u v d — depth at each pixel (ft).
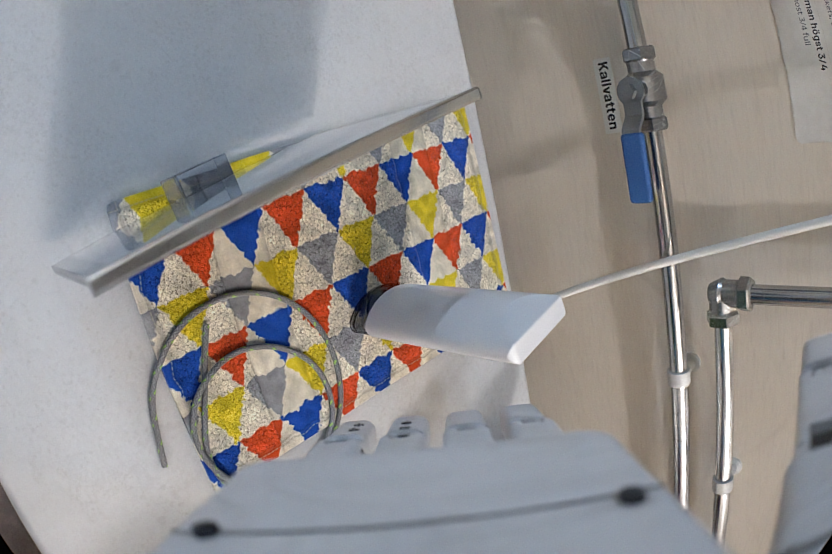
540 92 1.615
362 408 1.232
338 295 1.173
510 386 1.564
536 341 0.903
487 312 0.942
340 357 1.178
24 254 0.783
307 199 1.121
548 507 0.266
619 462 0.312
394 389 1.291
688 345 1.495
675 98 1.324
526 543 0.231
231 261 1.017
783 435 1.325
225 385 1.010
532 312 0.917
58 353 0.821
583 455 0.335
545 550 0.222
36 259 0.797
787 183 1.172
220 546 0.252
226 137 1.016
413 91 1.313
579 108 1.538
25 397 0.778
